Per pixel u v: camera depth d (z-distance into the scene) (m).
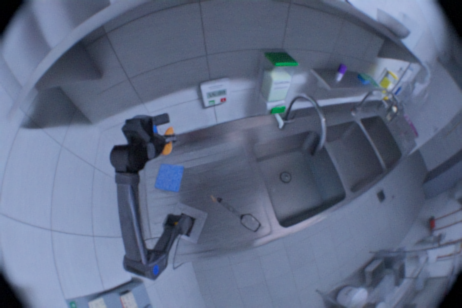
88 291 0.182
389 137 0.926
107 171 0.572
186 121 0.725
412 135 0.759
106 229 0.441
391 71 0.561
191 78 0.518
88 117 0.464
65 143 0.322
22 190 0.101
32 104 0.147
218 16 0.328
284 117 0.813
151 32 0.311
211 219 0.678
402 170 1.584
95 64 0.305
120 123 0.581
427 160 1.485
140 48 0.342
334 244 1.268
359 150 0.977
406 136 0.849
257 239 0.623
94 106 0.439
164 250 0.363
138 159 0.273
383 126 0.979
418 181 1.415
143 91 0.492
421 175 1.456
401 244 0.970
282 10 0.327
